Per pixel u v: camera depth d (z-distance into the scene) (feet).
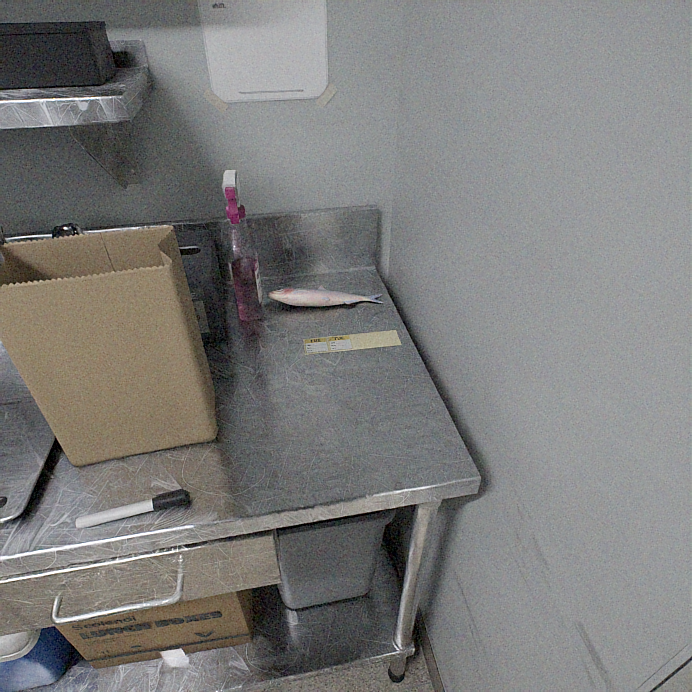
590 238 1.437
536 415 1.868
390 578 4.014
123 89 2.151
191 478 2.163
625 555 1.456
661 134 1.145
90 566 1.991
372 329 3.065
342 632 3.686
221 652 3.583
